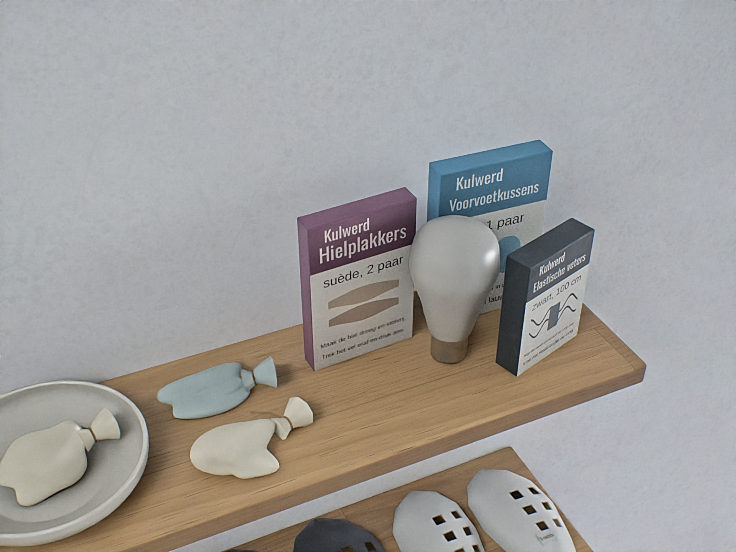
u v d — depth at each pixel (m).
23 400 0.610
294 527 0.820
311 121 0.607
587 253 0.637
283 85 0.584
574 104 0.695
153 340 0.650
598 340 0.680
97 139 0.552
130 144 0.562
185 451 0.596
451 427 0.612
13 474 0.557
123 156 0.565
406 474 0.855
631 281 0.839
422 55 0.615
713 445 1.068
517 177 0.641
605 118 0.716
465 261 0.587
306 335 0.645
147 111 0.555
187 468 0.585
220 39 0.550
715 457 1.085
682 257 0.851
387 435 0.607
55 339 0.616
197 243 0.621
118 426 0.599
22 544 0.519
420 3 0.593
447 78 0.634
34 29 0.502
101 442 0.596
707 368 0.973
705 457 1.075
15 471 0.557
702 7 0.696
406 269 0.643
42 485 0.555
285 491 0.571
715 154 0.793
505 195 0.646
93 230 0.583
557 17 0.644
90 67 0.526
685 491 1.100
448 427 0.612
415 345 0.676
